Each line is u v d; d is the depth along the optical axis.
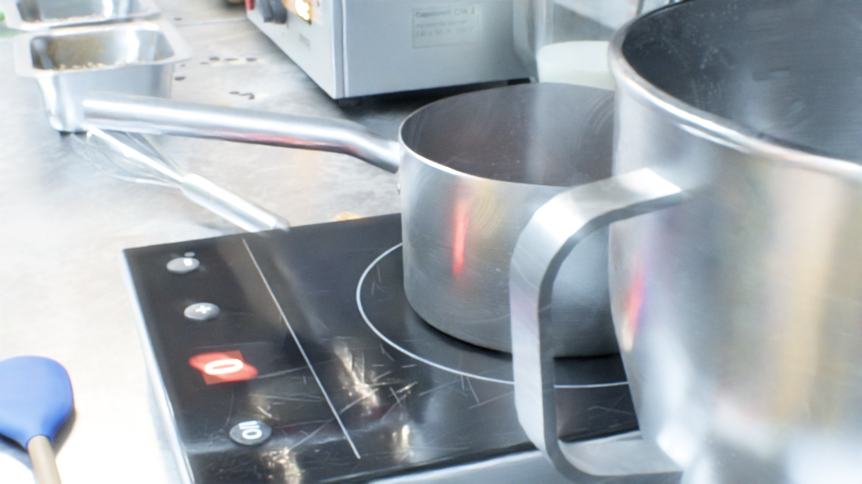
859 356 0.301
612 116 0.749
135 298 0.710
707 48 0.451
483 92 0.746
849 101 0.480
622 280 0.376
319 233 0.790
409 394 0.608
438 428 0.579
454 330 0.654
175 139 1.164
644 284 0.358
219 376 0.624
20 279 0.885
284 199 1.022
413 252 0.669
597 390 0.609
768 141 0.299
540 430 0.346
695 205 0.327
